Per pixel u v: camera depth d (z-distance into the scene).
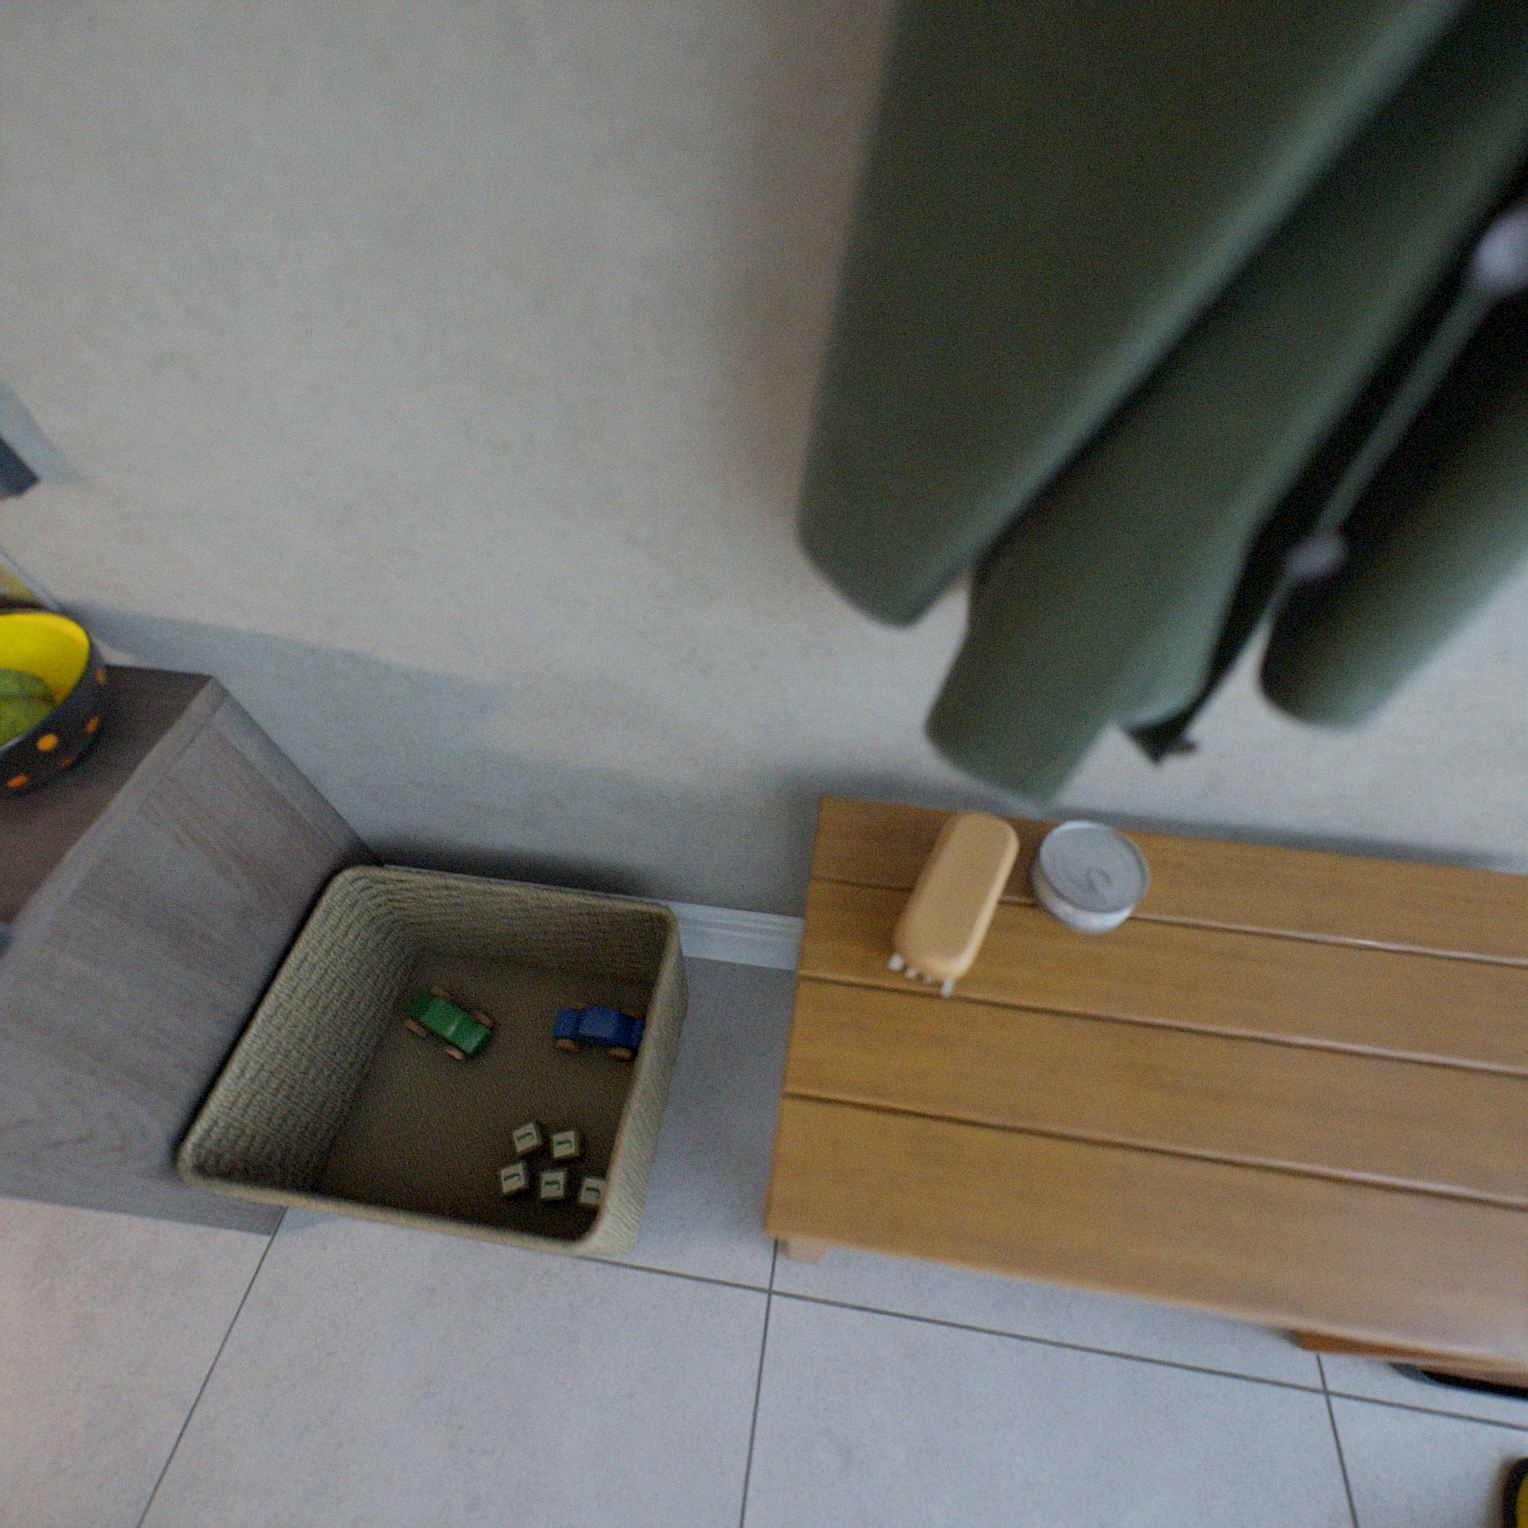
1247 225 0.184
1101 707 0.319
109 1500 0.749
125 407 0.487
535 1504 0.742
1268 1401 0.779
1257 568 0.301
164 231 0.395
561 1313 0.834
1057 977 0.580
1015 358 0.242
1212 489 0.246
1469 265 0.198
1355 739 0.563
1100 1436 0.765
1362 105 0.179
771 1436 0.769
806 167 0.332
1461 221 0.180
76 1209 0.903
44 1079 0.600
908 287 0.263
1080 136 0.197
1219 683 0.342
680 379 0.418
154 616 0.659
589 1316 0.832
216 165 0.366
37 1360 0.817
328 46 0.323
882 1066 0.542
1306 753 0.583
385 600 0.598
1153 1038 0.551
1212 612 0.297
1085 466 0.268
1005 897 0.622
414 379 0.441
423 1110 0.957
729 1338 0.818
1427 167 0.178
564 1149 0.896
